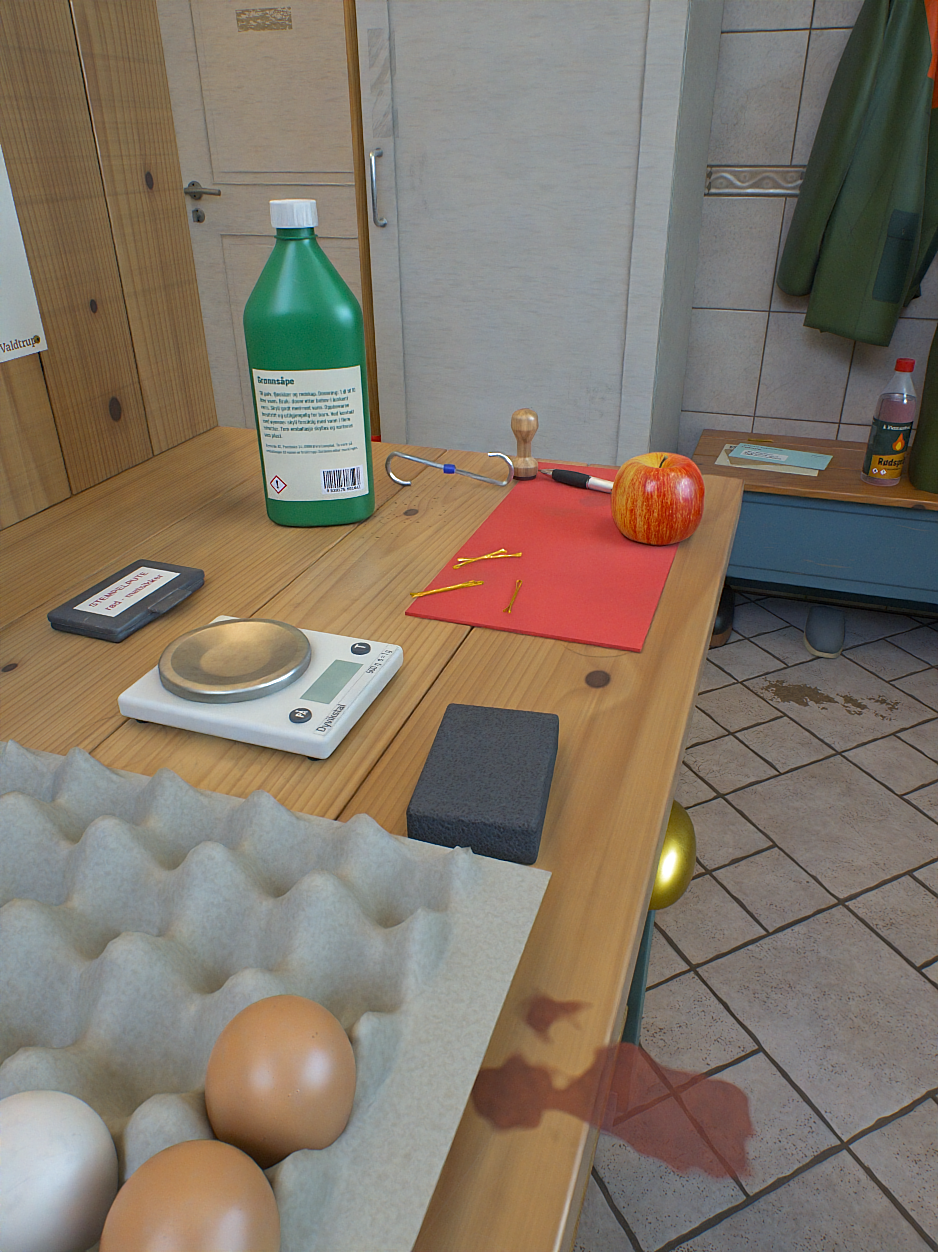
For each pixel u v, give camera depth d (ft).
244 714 1.568
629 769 1.524
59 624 1.950
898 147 6.054
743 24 6.391
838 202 6.339
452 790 1.357
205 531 2.453
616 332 5.927
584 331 5.992
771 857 5.316
